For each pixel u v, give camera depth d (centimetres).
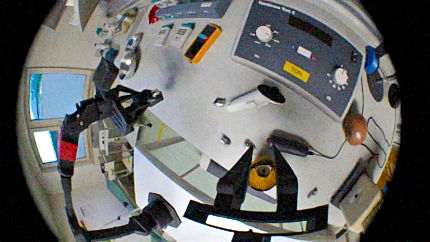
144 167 45.0
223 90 31.1
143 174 46.3
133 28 55.5
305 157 22.2
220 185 11.3
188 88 36.1
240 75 28.8
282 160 11.2
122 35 65.1
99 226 89.8
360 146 12.8
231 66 29.7
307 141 22.0
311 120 21.4
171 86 39.3
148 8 49.1
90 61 92.8
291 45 17.4
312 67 16.4
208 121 33.6
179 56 37.3
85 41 70.1
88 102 14.7
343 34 8.2
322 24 10.8
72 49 58.5
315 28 12.3
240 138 29.8
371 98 9.6
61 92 72.5
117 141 195.3
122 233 20.4
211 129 33.4
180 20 36.8
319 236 14.6
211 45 31.8
